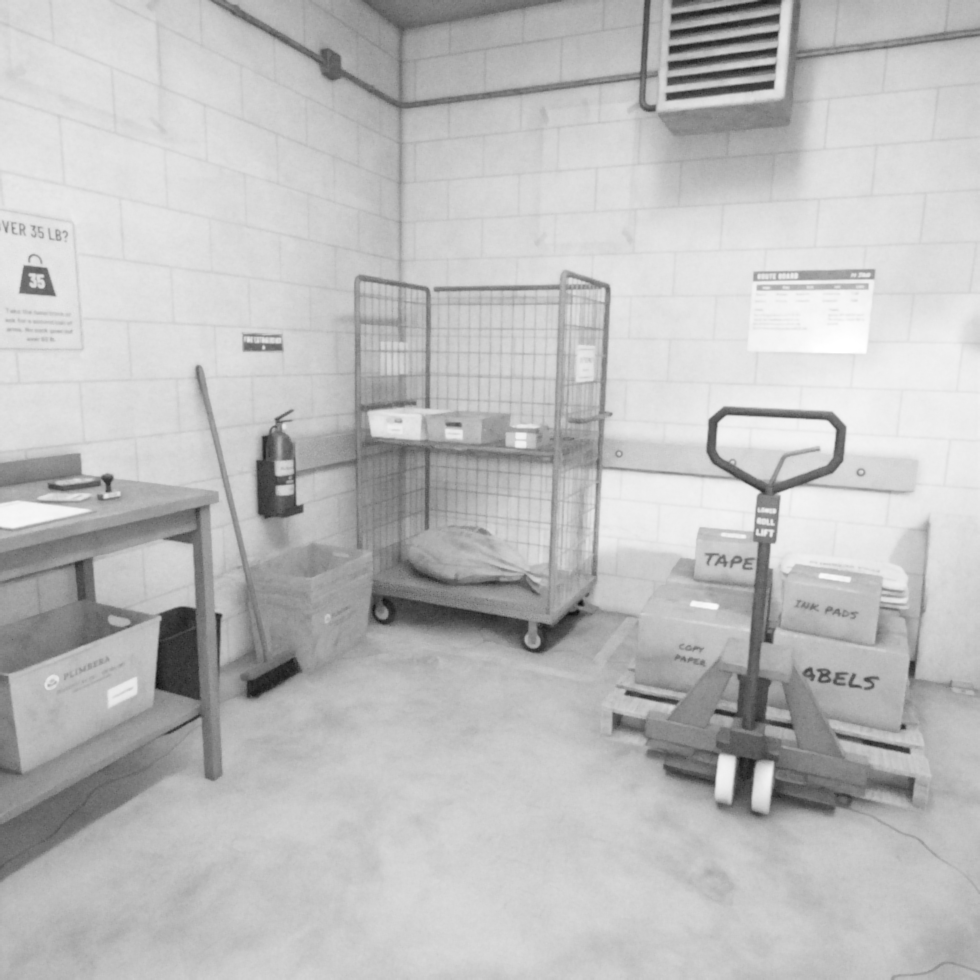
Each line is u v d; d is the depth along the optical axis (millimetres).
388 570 3910
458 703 2919
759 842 2122
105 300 2527
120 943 1716
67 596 2502
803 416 1958
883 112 3143
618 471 3854
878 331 3276
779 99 2787
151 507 2015
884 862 2050
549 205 3786
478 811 2237
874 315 3273
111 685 2155
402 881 1936
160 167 2677
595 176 3670
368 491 4103
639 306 3681
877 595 2487
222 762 2470
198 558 2234
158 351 2745
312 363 3560
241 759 2490
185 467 2912
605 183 3656
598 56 3577
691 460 3658
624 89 3552
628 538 3888
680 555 3790
